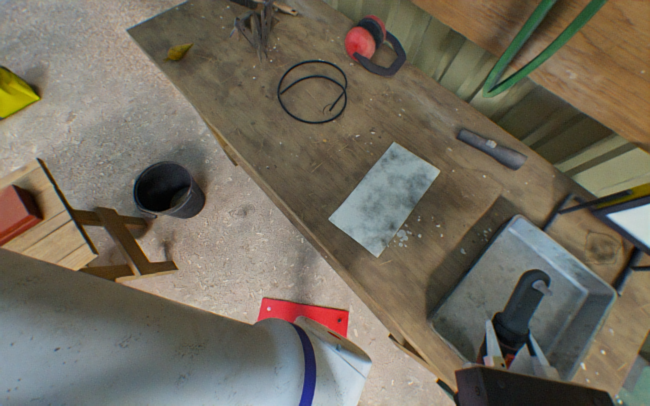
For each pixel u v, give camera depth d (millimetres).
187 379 221
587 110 522
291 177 612
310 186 604
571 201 607
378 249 545
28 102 1684
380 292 519
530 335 289
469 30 591
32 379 154
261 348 298
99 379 177
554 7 462
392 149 646
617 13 412
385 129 671
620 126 499
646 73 430
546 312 511
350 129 669
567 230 579
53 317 169
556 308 514
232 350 265
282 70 741
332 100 704
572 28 396
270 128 663
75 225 790
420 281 529
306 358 324
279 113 682
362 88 723
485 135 672
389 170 623
